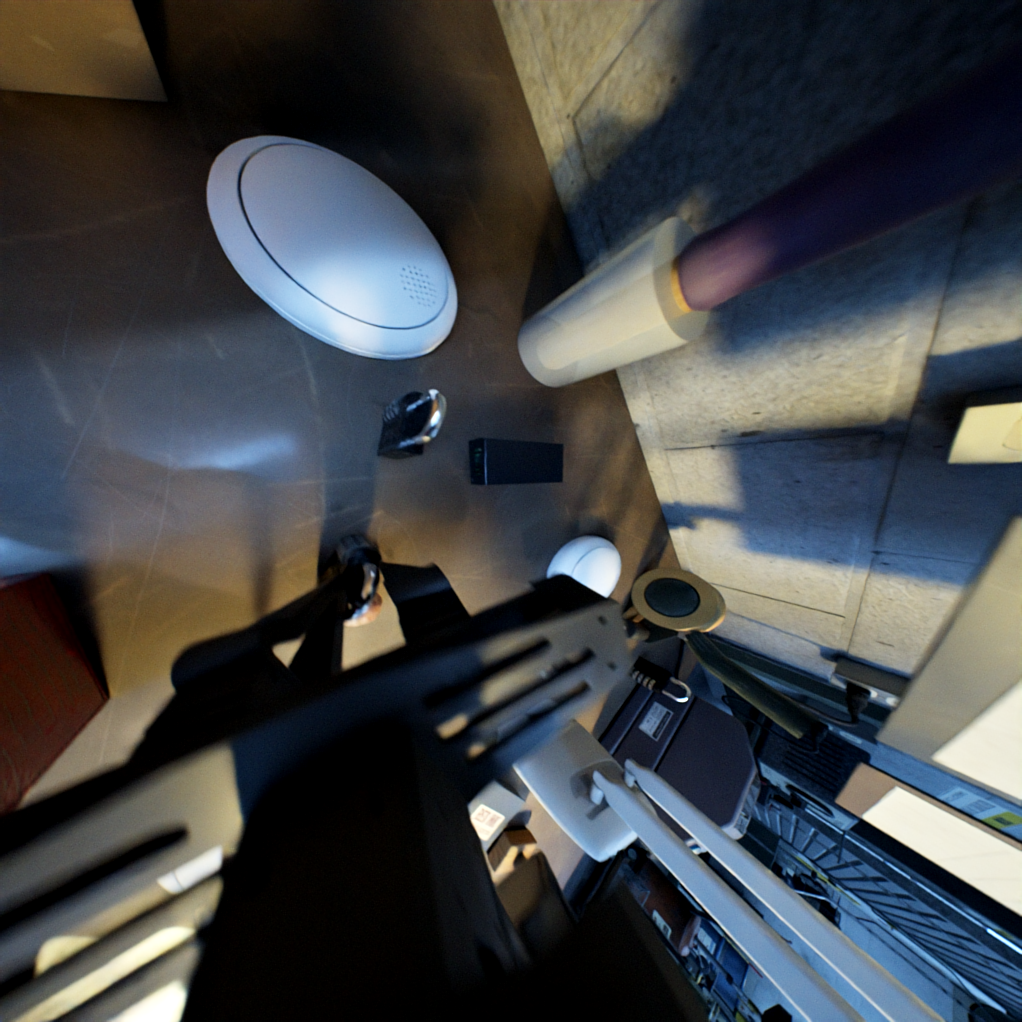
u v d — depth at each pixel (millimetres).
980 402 189
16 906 51
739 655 655
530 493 297
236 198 130
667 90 192
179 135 132
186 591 158
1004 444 188
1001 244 163
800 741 665
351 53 162
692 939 2642
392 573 122
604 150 230
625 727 474
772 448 315
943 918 1134
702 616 375
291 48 148
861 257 194
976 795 538
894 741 151
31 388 120
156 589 151
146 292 134
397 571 124
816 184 120
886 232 125
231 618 171
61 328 122
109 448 135
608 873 2705
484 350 240
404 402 158
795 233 131
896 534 302
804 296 222
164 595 153
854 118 162
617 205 249
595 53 199
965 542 271
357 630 216
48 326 120
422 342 193
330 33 156
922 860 1126
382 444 190
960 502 253
